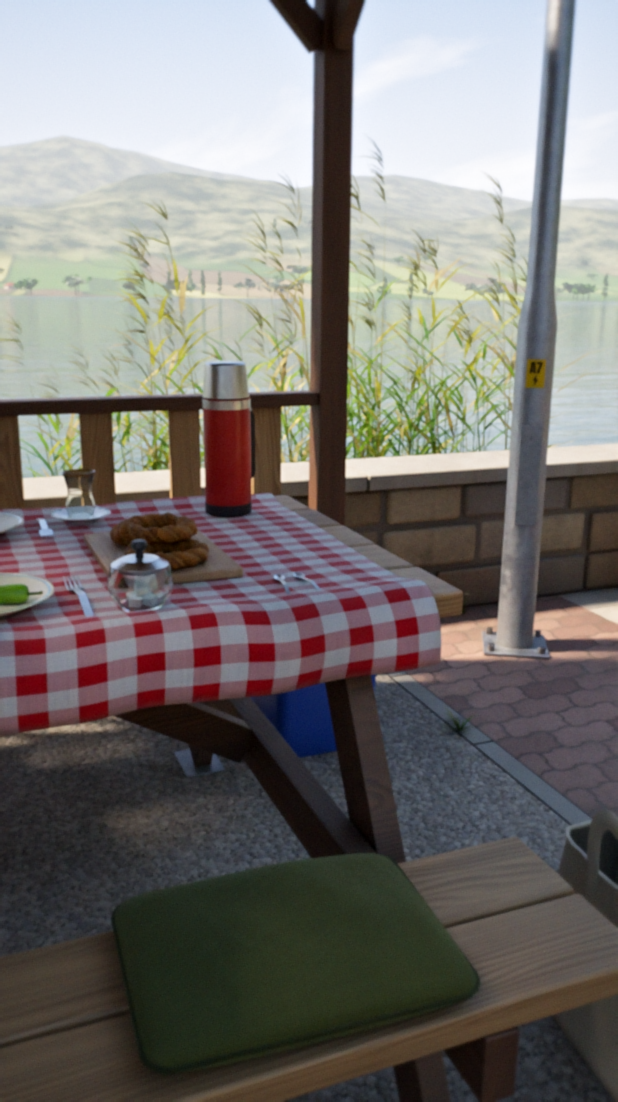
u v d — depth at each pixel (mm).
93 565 1514
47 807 2219
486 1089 1032
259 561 1546
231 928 1019
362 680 1416
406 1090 1335
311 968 974
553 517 3735
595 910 1166
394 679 2976
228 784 2331
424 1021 985
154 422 4575
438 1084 1301
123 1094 891
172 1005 935
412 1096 1317
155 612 1265
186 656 1226
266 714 2509
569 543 3792
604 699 2848
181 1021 916
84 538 1641
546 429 3031
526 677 3007
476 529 3621
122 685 1194
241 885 1102
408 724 2668
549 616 3587
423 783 2345
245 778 2360
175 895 1099
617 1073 1412
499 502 3613
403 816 2195
